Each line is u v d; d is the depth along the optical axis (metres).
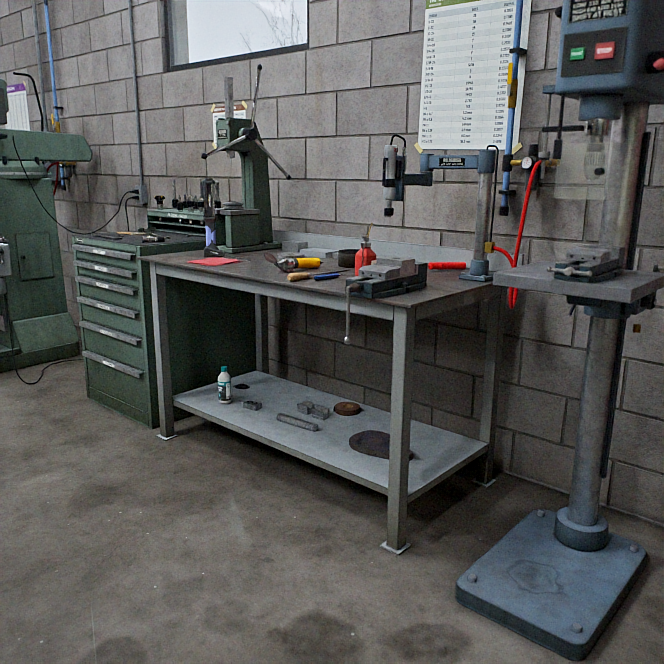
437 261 2.649
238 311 3.423
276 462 2.790
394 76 2.719
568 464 2.511
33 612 1.837
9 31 5.008
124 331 3.144
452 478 2.658
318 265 2.528
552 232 2.383
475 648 1.713
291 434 2.624
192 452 2.882
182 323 3.157
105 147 4.375
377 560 2.095
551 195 2.360
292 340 3.459
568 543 2.078
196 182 3.769
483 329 2.657
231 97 2.897
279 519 2.336
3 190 3.919
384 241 2.815
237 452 2.885
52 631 1.763
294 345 3.456
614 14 1.472
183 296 3.133
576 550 2.066
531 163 2.288
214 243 2.836
